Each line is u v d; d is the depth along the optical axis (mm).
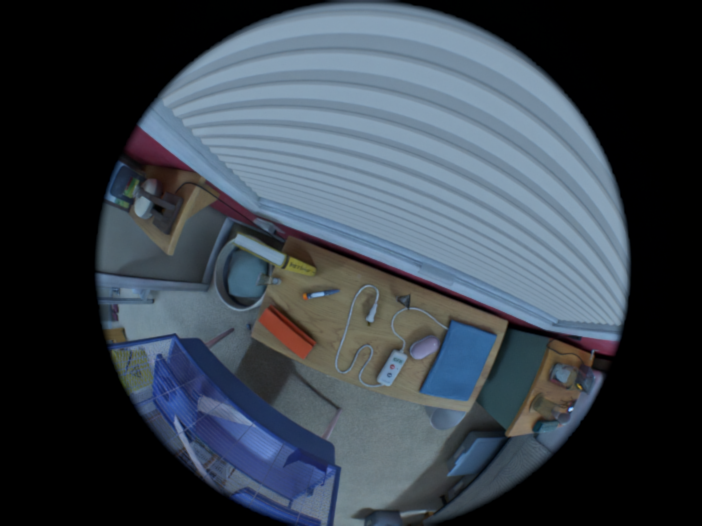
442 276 367
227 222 1028
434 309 555
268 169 224
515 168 79
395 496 771
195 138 155
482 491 451
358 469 842
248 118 115
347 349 542
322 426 906
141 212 230
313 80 75
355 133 115
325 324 554
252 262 962
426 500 739
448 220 188
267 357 973
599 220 58
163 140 124
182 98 75
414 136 100
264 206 390
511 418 411
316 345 545
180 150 152
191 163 198
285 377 956
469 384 504
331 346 544
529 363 481
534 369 443
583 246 90
